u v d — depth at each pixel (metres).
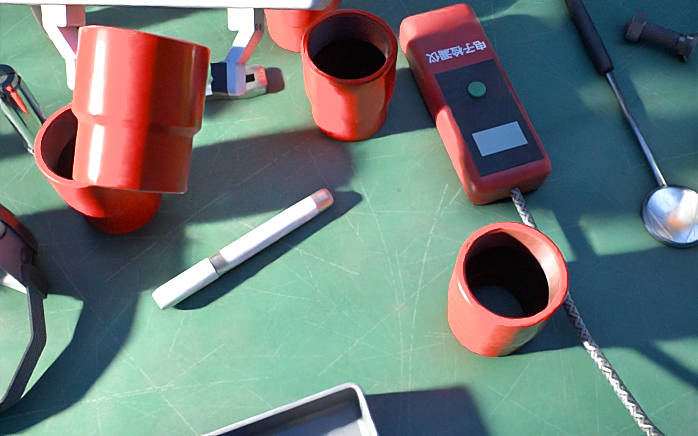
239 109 0.588
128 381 0.490
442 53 0.572
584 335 0.485
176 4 0.386
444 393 0.489
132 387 0.488
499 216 0.548
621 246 0.539
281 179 0.560
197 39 0.618
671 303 0.519
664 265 0.532
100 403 0.483
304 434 0.472
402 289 0.522
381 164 0.567
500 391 0.490
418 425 0.480
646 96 0.598
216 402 0.485
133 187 0.375
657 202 0.548
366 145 0.574
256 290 0.520
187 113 0.384
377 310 0.514
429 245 0.537
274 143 0.574
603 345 0.505
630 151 0.575
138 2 0.388
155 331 0.506
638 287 0.524
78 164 0.382
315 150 0.572
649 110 0.592
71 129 0.505
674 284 0.526
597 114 0.590
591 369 0.498
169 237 0.537
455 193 0.556
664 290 0.524
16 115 0.521
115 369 0.494
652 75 0.608
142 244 0.534
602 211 0.551
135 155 0.373
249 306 0.514
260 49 0.614
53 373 0.492
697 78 0.607
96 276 0.523
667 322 0.513
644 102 0.596
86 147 0.377
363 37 0.551
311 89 0.529
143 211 0.528
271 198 0.552
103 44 0.364
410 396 0.488
